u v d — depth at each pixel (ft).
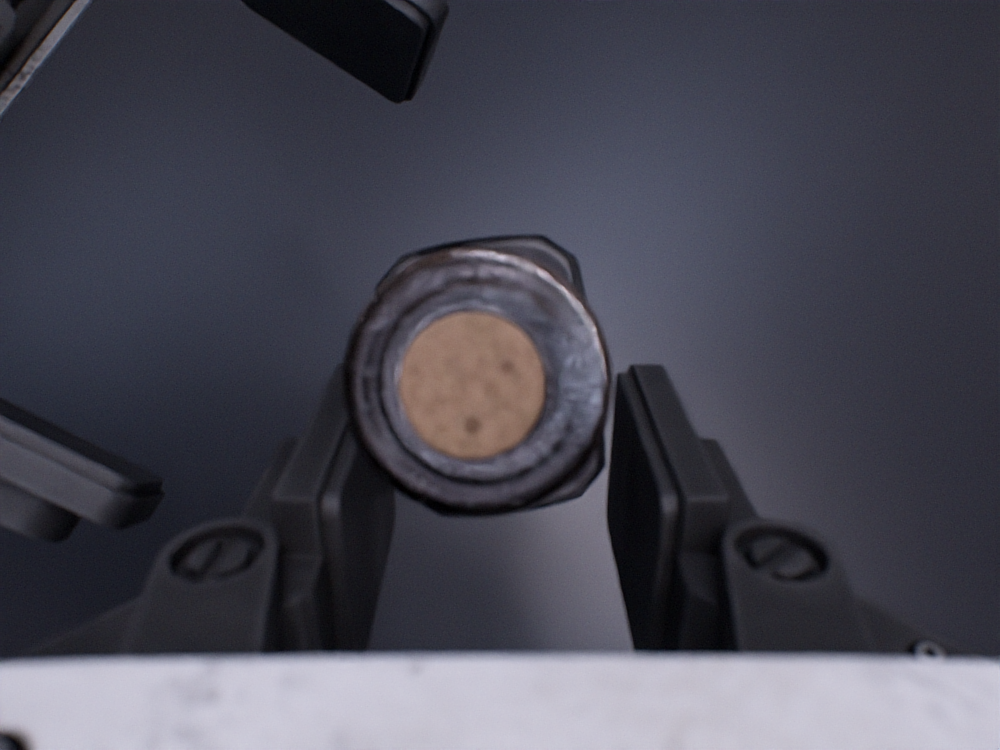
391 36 0.440
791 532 0.264
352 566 0.298
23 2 0.437
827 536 1.184
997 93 1.358
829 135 1.348
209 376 1.277
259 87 1.407
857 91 1.368
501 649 1.159
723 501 0.267
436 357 0.269
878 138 1.344
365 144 1.372
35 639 1.183
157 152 1.381
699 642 0.265
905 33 1.393
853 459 1.211
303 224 1.338
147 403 1.269
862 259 1.291
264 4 0.472
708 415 1.235
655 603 0.292
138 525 1.221
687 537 0.273
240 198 1.354
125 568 1.205
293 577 0.265
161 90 1.412
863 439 1.218
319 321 1.294
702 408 1.238
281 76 1.411
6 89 0.436
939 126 1.346
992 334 1.253
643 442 0.311
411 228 1.330
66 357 1.292
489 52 1.410
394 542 1.202
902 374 1.242
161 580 0.236
